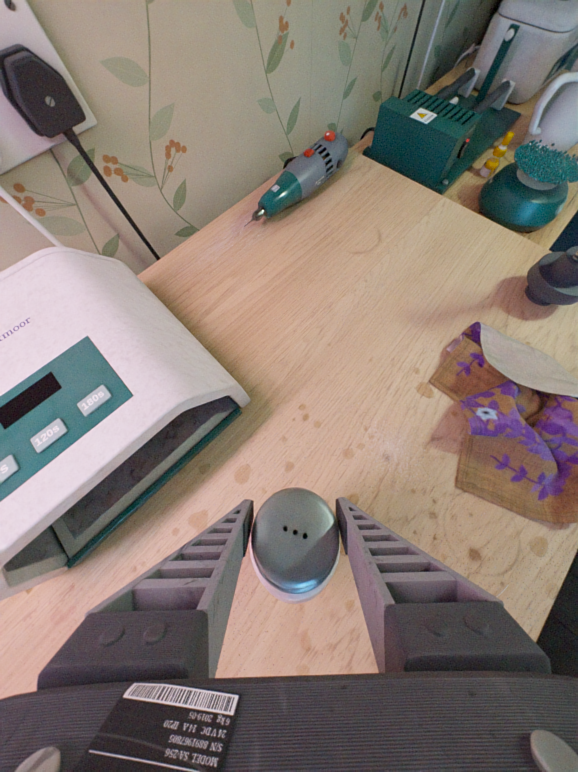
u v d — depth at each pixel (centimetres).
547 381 26.4
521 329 31.3
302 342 31.3
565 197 40.3
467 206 45.9
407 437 27.0
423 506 24.7
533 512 24.1
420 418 27.7
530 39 49.1
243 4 30.1
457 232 37.2
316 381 29.4
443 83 60.7
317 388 29.1
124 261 38.3
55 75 21.5
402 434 27.1
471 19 64.9
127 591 7.2
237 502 25.1
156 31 26.3
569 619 82.5
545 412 25.6
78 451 16.6
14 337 19.7
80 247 33.1
